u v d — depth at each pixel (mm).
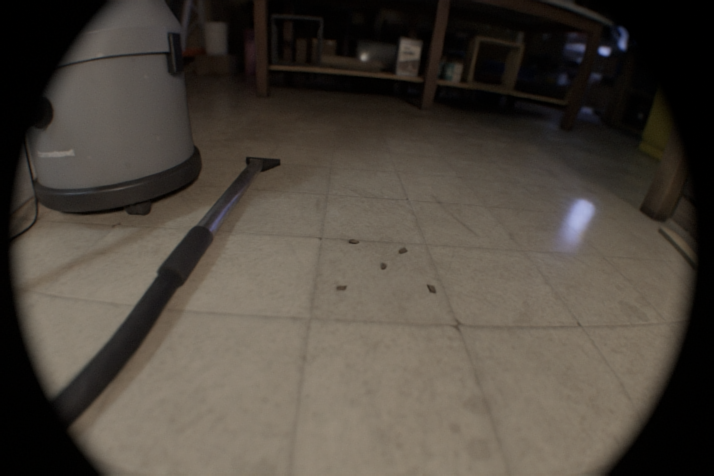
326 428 276
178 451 241
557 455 259
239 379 310
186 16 2794
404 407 300
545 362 357
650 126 1795
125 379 290
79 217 547
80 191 457
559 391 321
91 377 255
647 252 624
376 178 843
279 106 1706
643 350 374
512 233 637
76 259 440
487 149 1258
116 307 371
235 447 252
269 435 265
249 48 3318
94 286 397
